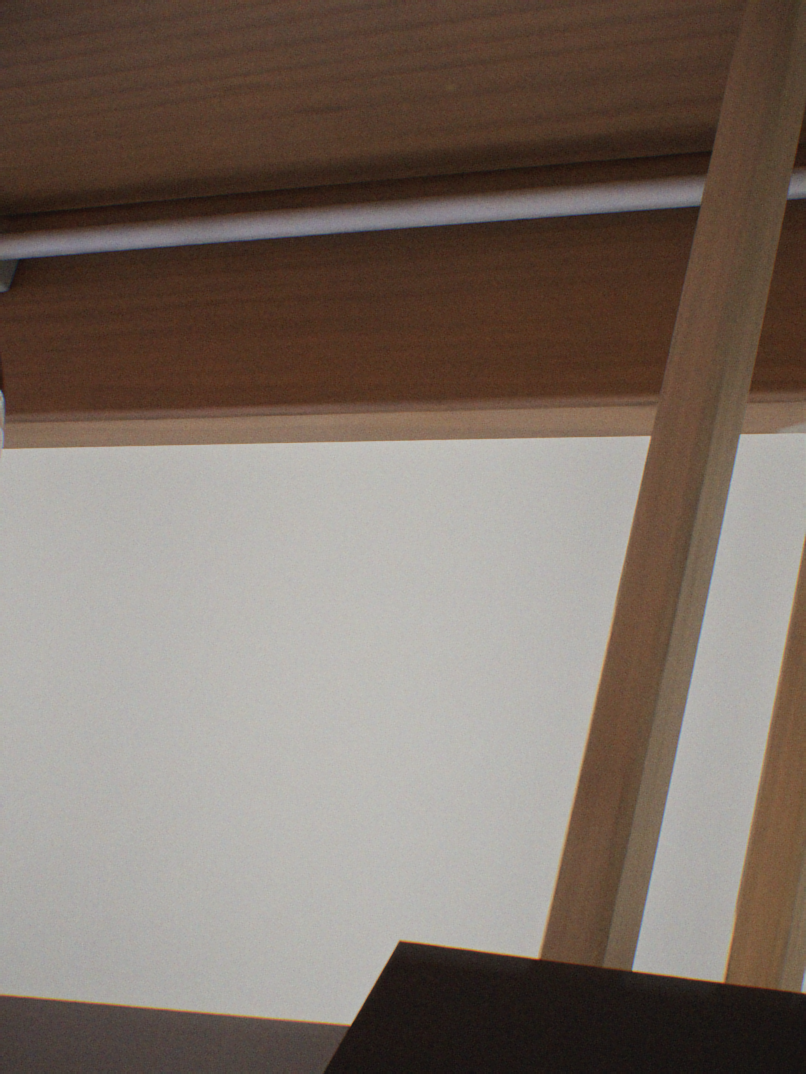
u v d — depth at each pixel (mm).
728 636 499
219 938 530
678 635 265
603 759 259
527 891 504
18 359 495
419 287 448
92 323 489
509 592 545
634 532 271
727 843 476
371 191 466
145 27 428
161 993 531
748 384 281
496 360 430
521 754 523
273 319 463
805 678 306
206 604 581
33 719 594
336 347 451
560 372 422
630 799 256
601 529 536
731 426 277
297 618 566
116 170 483
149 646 585
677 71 402
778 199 289
